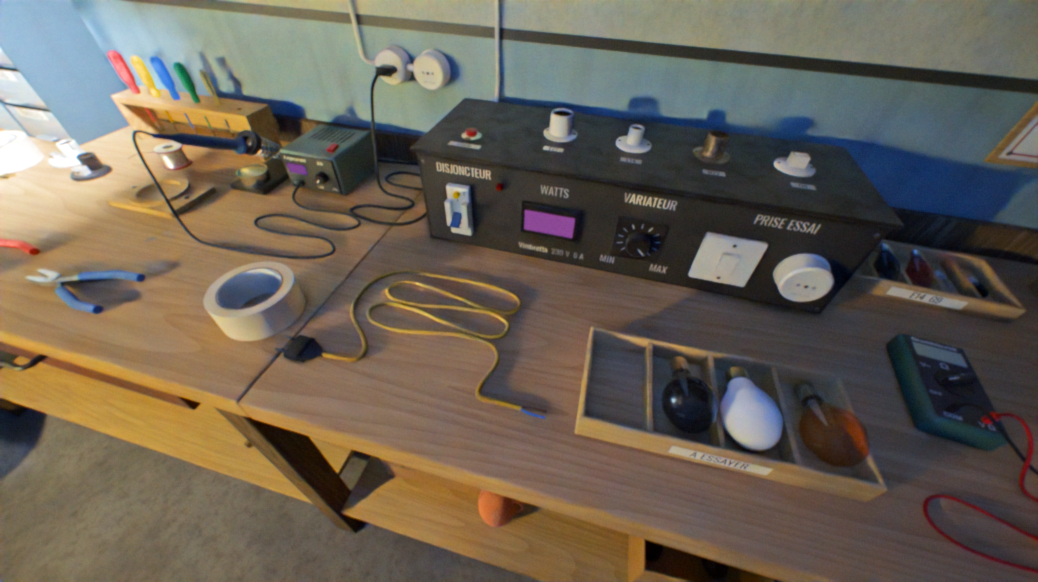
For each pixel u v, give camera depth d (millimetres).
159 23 854
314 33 779
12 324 536
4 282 592
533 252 656
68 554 1054
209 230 698
